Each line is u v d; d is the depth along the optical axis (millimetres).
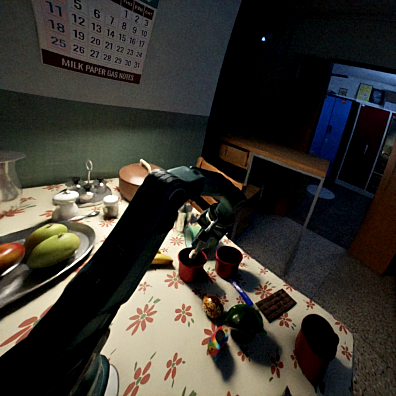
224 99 3268
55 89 645
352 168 4334
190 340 373
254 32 2905
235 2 1137
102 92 759
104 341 220
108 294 200
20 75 592
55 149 693
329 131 4660
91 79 712
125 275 211
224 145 1611
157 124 1041
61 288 411
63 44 626
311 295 1351
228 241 759
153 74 926
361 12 1941
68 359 193
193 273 500
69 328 189
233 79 3151
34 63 601
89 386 226
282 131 2461
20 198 580
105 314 211
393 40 1780
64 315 195
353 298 1381
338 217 2877
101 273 209
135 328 371
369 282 1591
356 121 4285
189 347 364
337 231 2459
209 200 1066
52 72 629
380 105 4277
